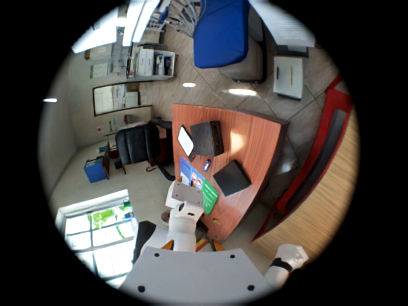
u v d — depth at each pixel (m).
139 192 1.136
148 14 0.161
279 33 0.223
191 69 1.431
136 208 0.920
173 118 0.616
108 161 1.503
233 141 0.332
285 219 0.307
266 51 0.576
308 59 0.327
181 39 1.379
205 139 0.357
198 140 0.388
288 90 0.499
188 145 0.536
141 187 1.218
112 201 1.011
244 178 0.309
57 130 0.891
